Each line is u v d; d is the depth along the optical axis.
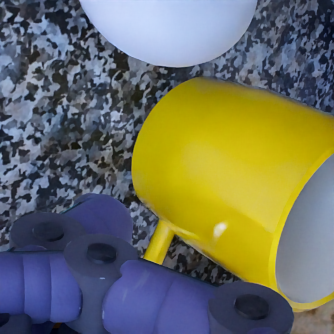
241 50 0.376
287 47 0.398
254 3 0.284
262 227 0.294
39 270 0.109
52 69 0.309
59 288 0.108
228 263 0.319
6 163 0.312
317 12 0.403
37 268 0.109
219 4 0.265
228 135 0.315
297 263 0.353
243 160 0.305
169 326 0.105
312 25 0.405
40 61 0.304
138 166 0.348
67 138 0.327
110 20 0.268
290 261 0.355
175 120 0.335
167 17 0.261
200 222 0.320
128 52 0.284
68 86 0.317
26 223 0.128
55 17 0.301
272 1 0.378
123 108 0.341
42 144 0.320
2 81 0.296
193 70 0.360
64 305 0.109
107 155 0.345
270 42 0.388
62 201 0.338
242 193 0.301
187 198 0.322
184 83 0.353
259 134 0.309
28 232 0.126
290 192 0.288
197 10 0.262
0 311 0.107
